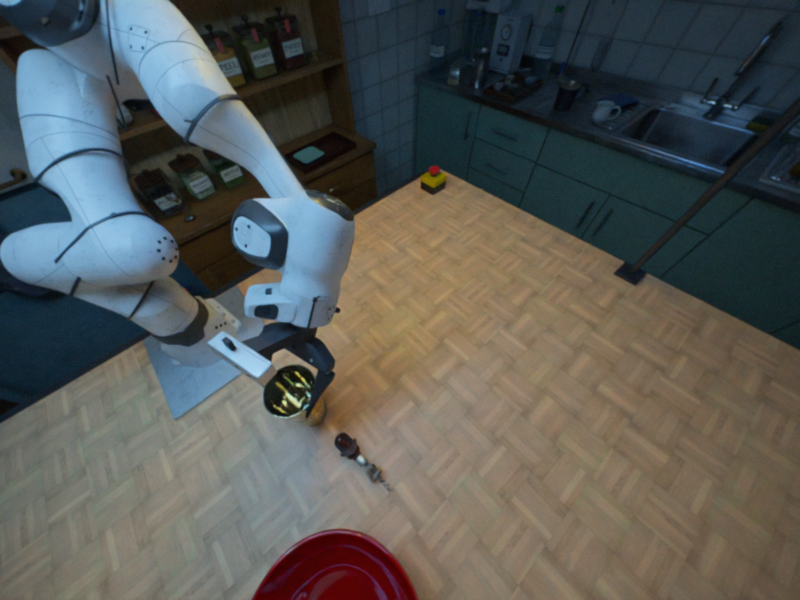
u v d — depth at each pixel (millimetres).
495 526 510
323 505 546
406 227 976
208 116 398
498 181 1871
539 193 1703
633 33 1416
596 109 1343
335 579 474
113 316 1599
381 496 547
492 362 683
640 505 513
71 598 495
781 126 473
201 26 1123
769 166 1080
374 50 1611
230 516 546
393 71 1762
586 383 640
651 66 1431
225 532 533
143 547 528
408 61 1785
